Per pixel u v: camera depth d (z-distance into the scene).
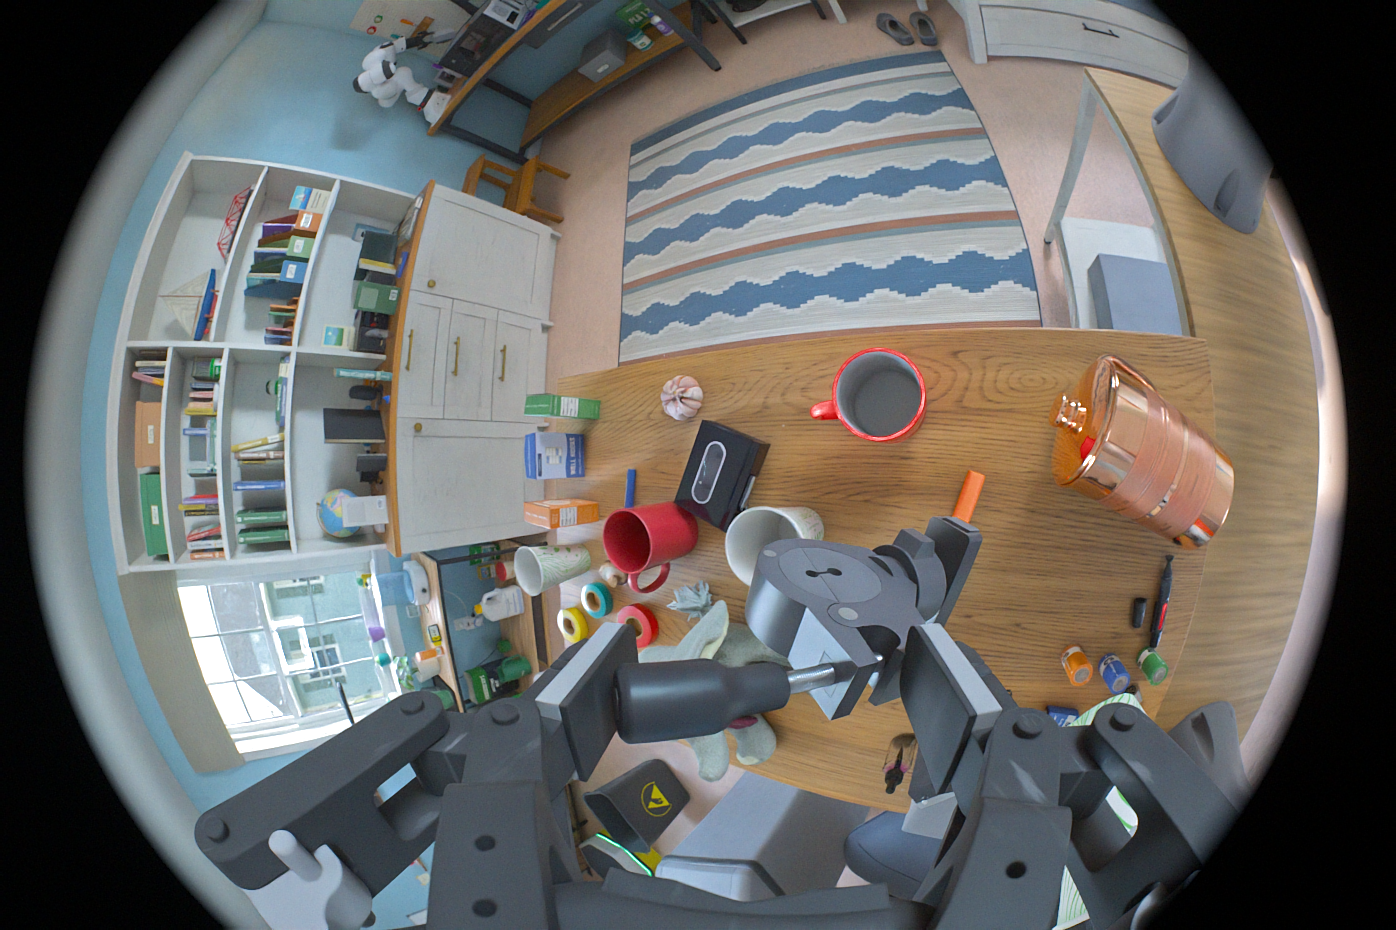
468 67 1.062
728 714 0.070
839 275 1.092
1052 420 0.238
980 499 0.326
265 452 0.943
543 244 1.775
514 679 1.804
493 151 1.764
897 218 0.966
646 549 0.534
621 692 0.068
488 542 2.067
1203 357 0.153
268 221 0.831
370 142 1.194
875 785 0.366
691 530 0.505
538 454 0.569
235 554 0.835
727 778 1.350
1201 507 0.124
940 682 0.059
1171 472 0.144
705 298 1.372
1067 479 0.221
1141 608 0.198
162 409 0.524
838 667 0.083
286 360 0.982
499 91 1.663
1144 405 0.160
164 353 0.513
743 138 1.244
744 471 0.445
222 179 0.540
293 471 1.181
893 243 0.984
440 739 0.051
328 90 0.842
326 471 1.316
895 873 0.525
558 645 1.946
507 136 1.879
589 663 0.075
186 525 0.716
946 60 0.725
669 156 1.455
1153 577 0.201
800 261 1.161
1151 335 0.199
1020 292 0.783
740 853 0.670
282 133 0.754
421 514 1.372
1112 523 0.239
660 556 0.457
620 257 1.625
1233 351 0.136
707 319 1.370
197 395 0.717
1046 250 0.716
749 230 1.259
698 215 1.378
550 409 0.543
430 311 1.353
